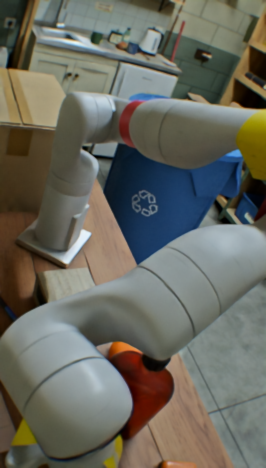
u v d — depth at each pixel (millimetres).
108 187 2059
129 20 2760
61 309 242
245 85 2937
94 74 2507
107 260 821
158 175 1749
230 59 3351
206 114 408
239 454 1426
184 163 456
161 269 250
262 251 282
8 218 811
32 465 316
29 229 782
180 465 484
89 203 966
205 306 247
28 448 328
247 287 273
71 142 606
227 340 1952
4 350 225
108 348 642
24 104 767
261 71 2881
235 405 1633
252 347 1972
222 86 3554
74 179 657
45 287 614
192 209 1894
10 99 766
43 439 195
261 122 350
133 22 2786
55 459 208
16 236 776
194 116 417
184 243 267
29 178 786
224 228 283
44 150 752
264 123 346
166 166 1709
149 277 247
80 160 632
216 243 264
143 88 2698
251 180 2789
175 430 557
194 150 421
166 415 575
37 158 759
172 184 1760
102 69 2493
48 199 698
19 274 699
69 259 756
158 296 238
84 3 2532
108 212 964
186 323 240
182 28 2936
